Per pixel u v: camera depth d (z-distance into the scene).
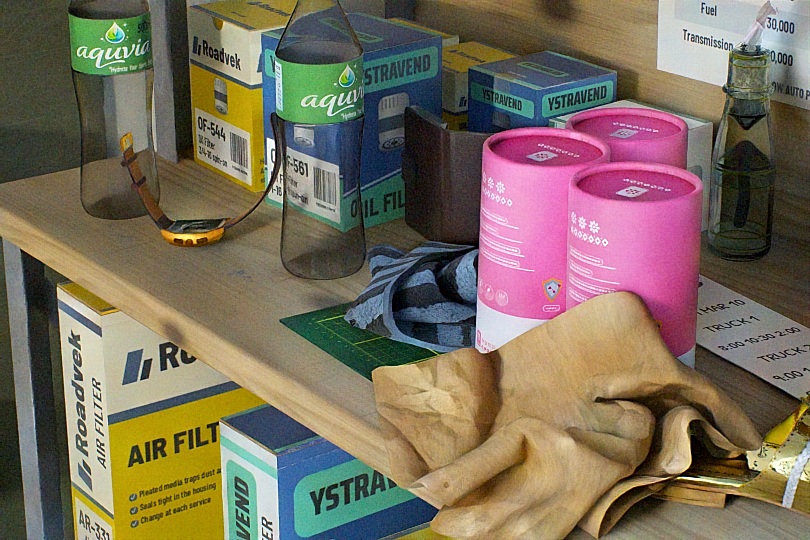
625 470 1.156
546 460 1.165
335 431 1.328
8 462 2.656
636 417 1.209
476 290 1.429
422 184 1.612
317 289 1.520
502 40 1.862
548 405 1.262
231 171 1.765
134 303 1.534
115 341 1.710
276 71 1.499
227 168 1.770
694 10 1.642
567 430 1.220
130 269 1.563
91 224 1.662
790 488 1.146
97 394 1.735
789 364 1.375
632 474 1.187
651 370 1.184
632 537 1.152
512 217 1.289
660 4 1.674
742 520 1.170
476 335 1.354
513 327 1.316
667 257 1.224
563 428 1.256
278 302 1.496
